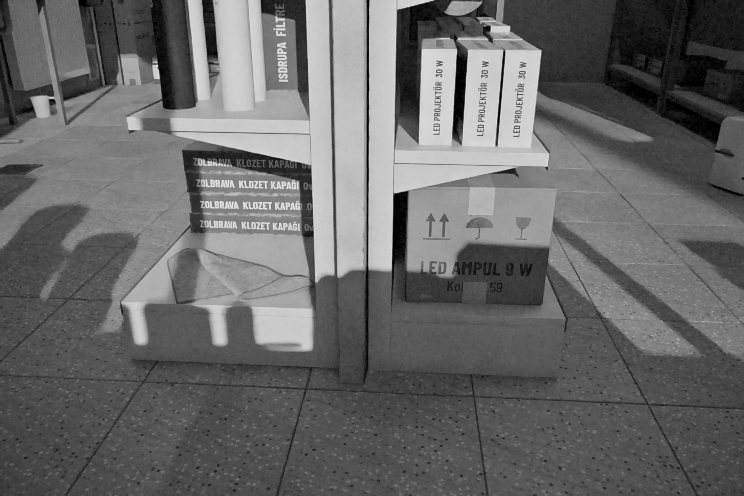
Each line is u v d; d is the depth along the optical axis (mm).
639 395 1227
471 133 1135
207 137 1143
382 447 1087
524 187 1181
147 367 1308
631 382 1267
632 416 1168
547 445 1094
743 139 2310
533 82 1091
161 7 1121
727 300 1595
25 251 1861
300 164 1537
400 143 1161
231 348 1305
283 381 1264
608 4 4779
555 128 3453
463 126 1130
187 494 986
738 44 3989
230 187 1575
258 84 1266
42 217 2126
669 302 1584
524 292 1261
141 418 1156
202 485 1003
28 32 3675
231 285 1306
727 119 2364
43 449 1078
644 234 2009
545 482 1013
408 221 1214
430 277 1258
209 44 5097
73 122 3536
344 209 1110
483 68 1090
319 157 1129
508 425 1143
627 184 2504
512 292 1262
